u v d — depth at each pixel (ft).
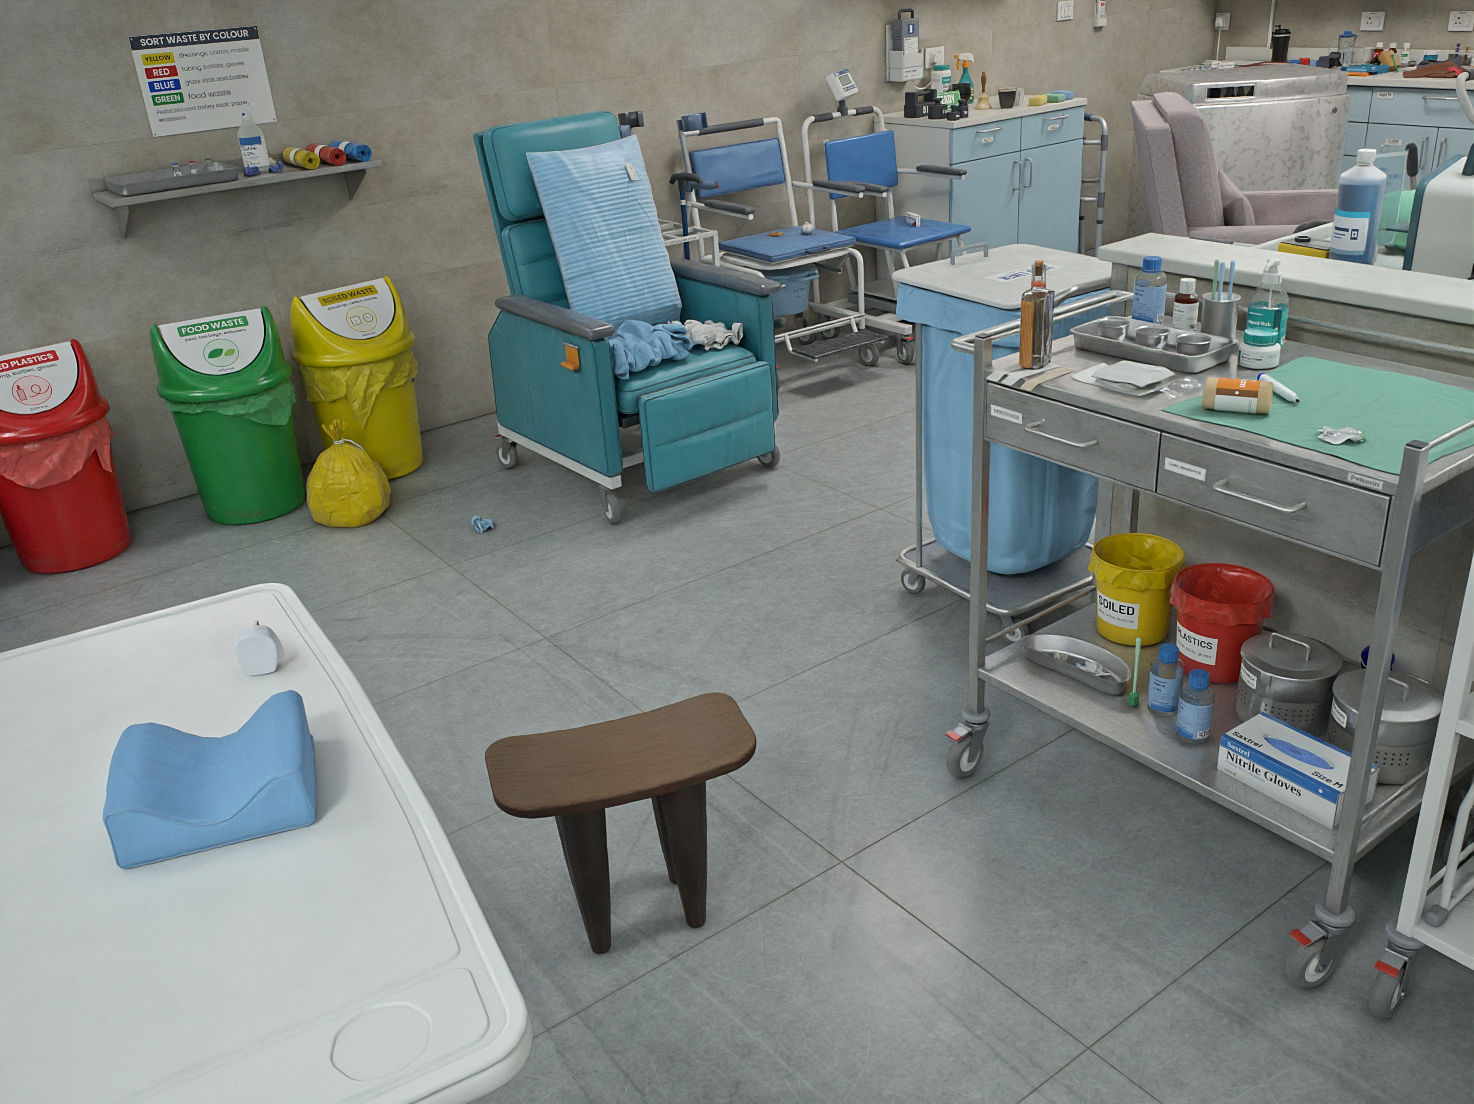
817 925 7.517
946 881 7.795
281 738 3.756
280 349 13.458
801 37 17.675
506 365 13.753
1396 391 6.708
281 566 12.639
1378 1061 6.374
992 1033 6.694
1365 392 6.724
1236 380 6.511
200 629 4.886
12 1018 3.077
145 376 13.865
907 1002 6.927
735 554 12.222
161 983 3.153
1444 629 7.688
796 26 17.568
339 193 14.514
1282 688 7.342
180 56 13.096
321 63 13.960
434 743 9.556
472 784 9.043
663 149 16.900
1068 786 8.581
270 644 4.486
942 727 9.319
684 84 16.786
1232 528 8.708
